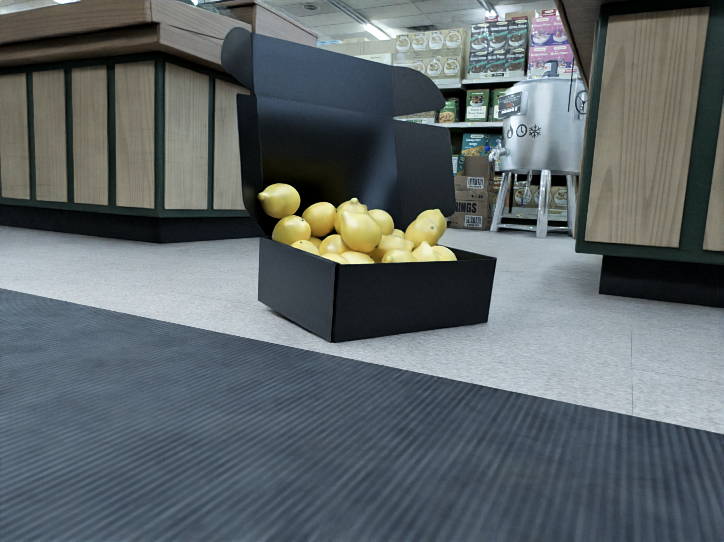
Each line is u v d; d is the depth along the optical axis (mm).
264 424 454
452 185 1063
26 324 733
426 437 445
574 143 3560
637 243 1191
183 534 303
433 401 526
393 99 1100
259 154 912
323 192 986
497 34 4565
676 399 582
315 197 975
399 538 310
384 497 352
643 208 1179
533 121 3570
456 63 4712
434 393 548
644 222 1180
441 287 833
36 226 2274
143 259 1500
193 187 1978
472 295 878
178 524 312
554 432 468
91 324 751
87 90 1950
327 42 5799
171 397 502
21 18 1887
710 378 664
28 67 2102
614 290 1283
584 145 1245
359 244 832
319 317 755
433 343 763
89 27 1745
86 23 1748
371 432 449
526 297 1194
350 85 1039
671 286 1228
